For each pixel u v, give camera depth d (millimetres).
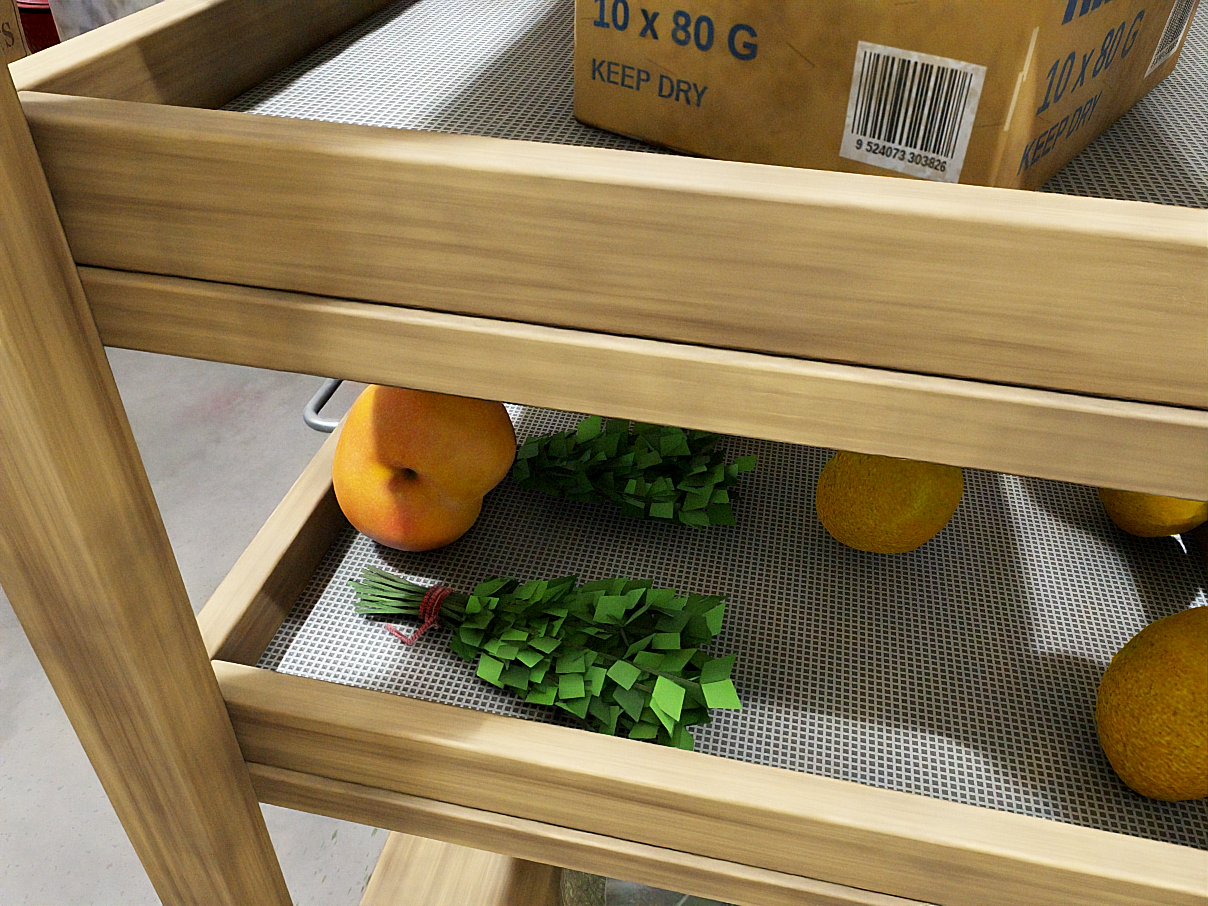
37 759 959
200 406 1445
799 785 341
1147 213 200
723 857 358
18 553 279
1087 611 456
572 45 407
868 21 249
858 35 253
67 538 270
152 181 234
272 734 372
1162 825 368
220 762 360
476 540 485
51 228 237
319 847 892
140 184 235
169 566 308
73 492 259
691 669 414
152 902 848
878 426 228
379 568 467
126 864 875
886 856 337
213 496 1283
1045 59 236
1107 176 303
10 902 845
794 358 227
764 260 213
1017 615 453
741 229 210
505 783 359
